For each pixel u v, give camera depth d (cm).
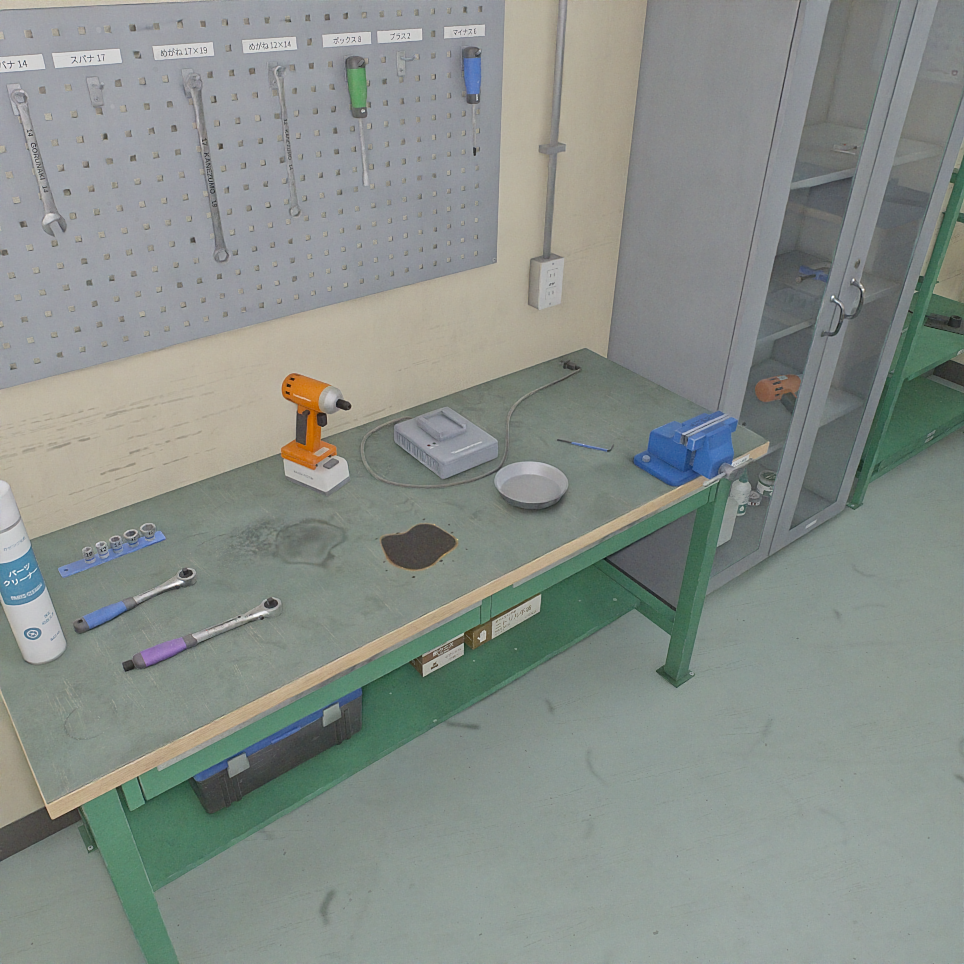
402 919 181.6
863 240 221.0
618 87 199.5
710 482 172.4
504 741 221.4
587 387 215.9
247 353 170.6
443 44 163.9
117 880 135.3
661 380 229.6
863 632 258.1
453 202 182.7
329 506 170.8
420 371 201.8
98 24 126.8
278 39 144.2
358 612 145.4
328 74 152.5
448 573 154.4
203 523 165.2
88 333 147.1
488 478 180.5
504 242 199.6
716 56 183.8
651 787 210.7
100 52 128.6
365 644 139.4
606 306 233.3
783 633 257.0
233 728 131.0
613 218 219.0
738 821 203.2
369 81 158.0
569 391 213.9
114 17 127.7
